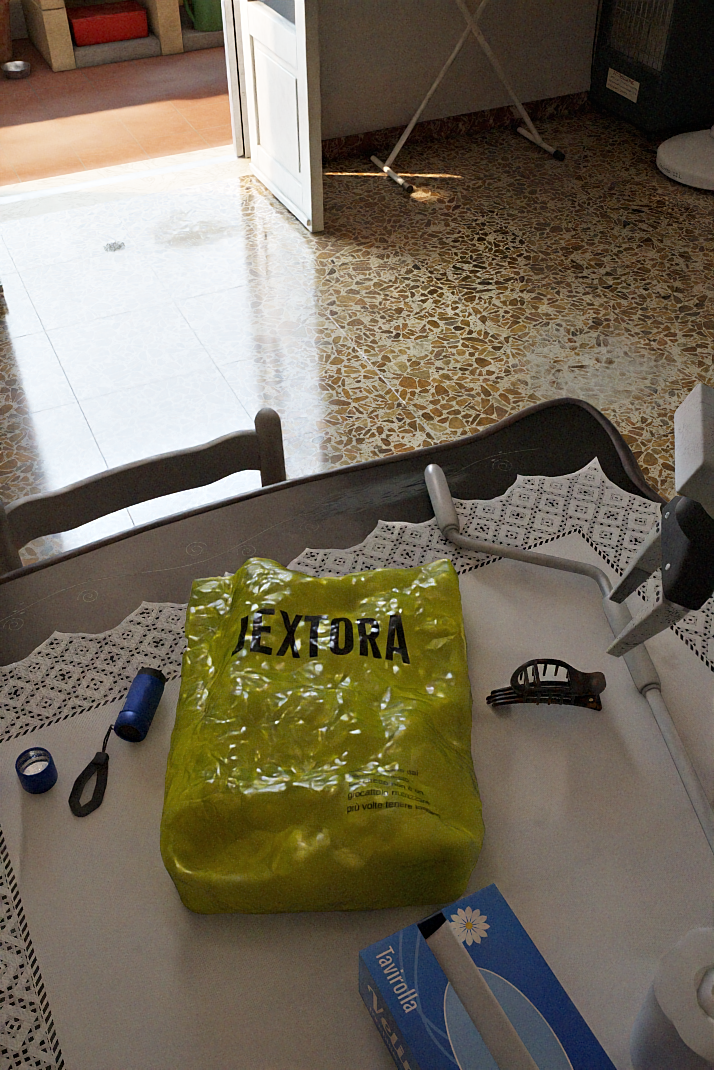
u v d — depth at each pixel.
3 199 3.677
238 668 0.967
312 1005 0.794
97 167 3.891
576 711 1.002
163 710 1.005
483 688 1.024
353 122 3.890
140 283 3.233
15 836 0.903
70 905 0.855
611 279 3.244
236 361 2.902
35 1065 0.762
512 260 3.338
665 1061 0.704
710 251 3.380
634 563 0.895
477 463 1.290
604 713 1.000
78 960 0.821
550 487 1.253
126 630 1.082
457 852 0.816
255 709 0.921
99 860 0.886
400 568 1.108
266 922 0.844
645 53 3.914
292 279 3.249
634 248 3.397
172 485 1.355
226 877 0.816
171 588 1.129
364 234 3.477
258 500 1.239
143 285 3.224
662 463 2.556
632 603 1.109
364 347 2.954
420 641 1.019
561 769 0.953
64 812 0.921
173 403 2.752
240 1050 0.770
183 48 4.858
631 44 3.919
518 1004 0.725
